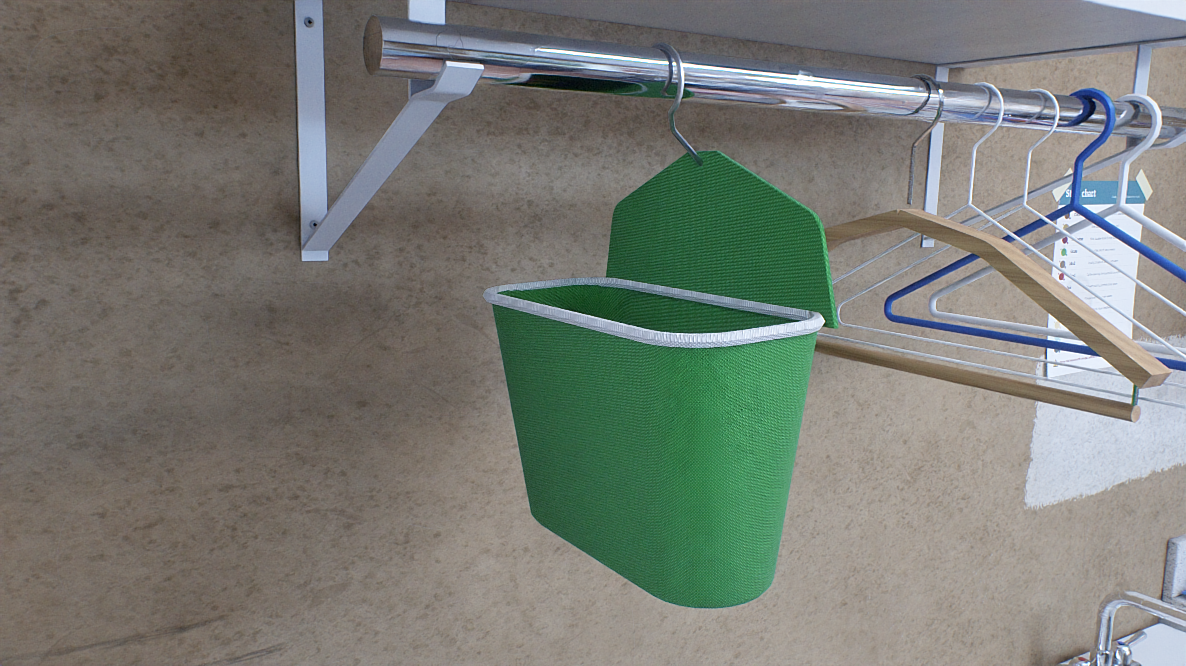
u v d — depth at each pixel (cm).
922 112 74.0
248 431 78.9
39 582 72.4
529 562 95.7
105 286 71.7
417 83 57.0
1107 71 135.5
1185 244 87.4
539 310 61.9
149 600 76.8
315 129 77.9
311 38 76.7
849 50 106.3
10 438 69.9
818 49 106.1
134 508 75.1
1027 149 128.6
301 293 79.6
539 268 91.3
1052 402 66.7
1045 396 67.0
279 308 78.8
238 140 75.2
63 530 72.7
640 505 57.2
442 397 87.9
